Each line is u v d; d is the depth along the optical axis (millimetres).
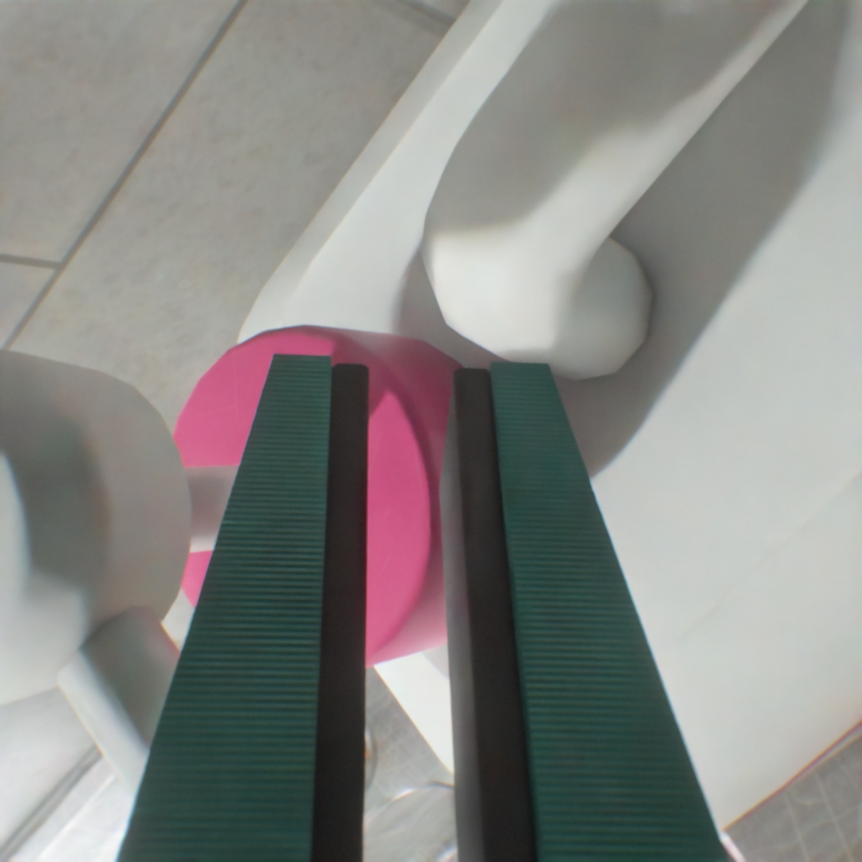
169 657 130
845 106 171
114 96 290
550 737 50
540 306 155
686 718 190
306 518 58
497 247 148
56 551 124
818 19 173
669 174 184
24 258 314
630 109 139
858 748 400
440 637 183
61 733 565
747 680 186
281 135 336
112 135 299
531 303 154
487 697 53
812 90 173
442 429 169
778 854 414
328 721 51
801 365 174
